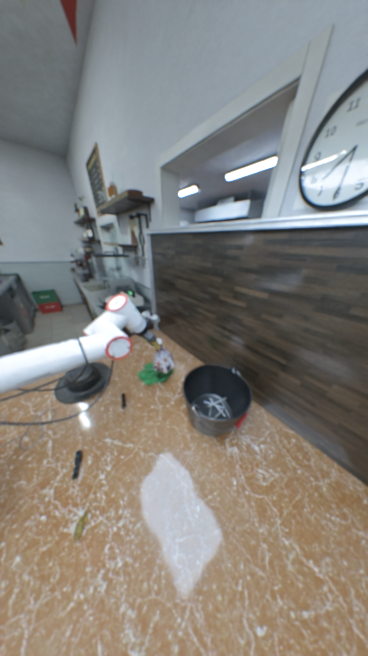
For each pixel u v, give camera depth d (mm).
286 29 455
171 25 707
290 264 558
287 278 580
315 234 482
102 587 407
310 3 411
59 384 950
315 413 666
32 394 900
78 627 363
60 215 3338
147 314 675
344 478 624
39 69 1489
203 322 1038
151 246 1216
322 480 616
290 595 408
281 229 544
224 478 609
